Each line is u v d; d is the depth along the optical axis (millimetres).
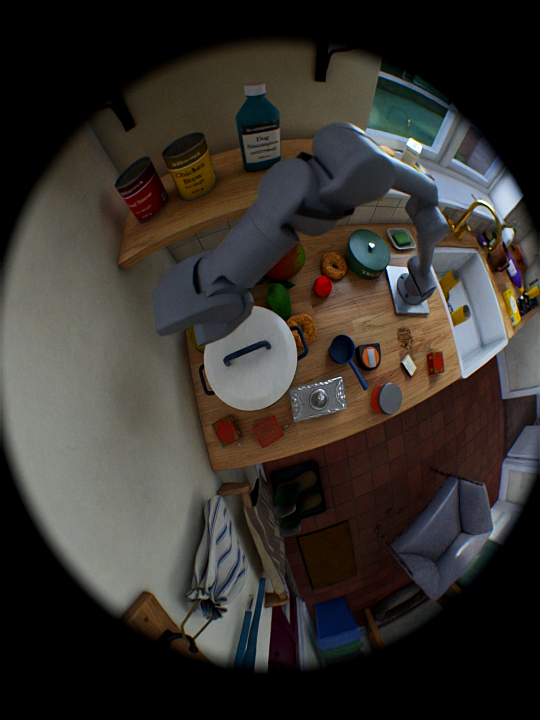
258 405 464
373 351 601
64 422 145
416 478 1348
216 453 606
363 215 669
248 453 604
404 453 1398
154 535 231
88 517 123
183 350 627
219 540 325
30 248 89
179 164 240
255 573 567
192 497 418
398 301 650
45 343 131
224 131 301
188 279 260
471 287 863
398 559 804
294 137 354
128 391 311
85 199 185
